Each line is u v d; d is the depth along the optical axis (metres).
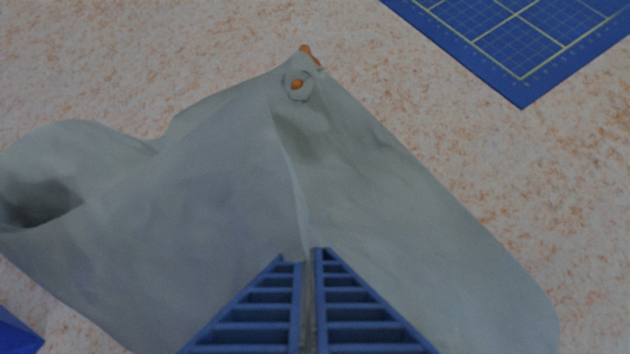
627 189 0.351
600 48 0.416
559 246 0.333
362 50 0.435
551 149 0.372
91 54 0.453
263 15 0.466
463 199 0.355
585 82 0.402
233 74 0.430
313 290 0.111
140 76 0.436
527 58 0.415
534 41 0.425
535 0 0.450
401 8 0.455
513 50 0.421
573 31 0.428
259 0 0.477
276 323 0.095
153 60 0.445
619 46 0.419
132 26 0.469
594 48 0.416
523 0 0.451
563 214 0.344
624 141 0.371
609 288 0.317
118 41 0.460
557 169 0.363
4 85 0.440
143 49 0.452
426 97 0.404
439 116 0.394
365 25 0.451
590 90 0.397
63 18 0.481
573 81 0.403
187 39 0.456
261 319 0.102
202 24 0.464
